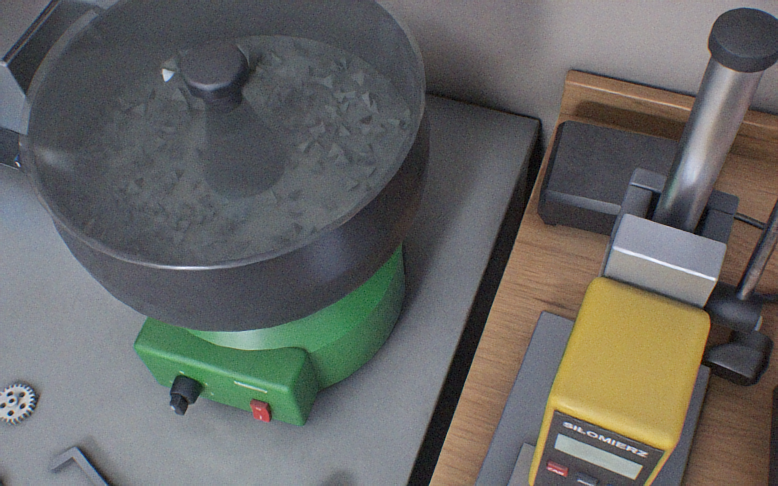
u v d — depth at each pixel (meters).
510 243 1.093
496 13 0.884
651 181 0.537
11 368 0.867
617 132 0.846
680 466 0.695
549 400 0.459
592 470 0.500
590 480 0.508
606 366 0.459
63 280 0.918
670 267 0.461
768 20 0.393
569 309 0.810
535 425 0.722
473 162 0.958
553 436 0.483
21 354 0.874
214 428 0.817
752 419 0.741
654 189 0.534
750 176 0.873
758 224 0.825
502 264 1.071
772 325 0.785
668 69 0.861
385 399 0.819
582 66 0.900
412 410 0.811
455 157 0.964
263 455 0.799
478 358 0.790
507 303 0.818
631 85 0.883
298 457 0.795
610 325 0.471
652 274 0.473
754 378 0.732
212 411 0.826
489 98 0.994
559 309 0.810
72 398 0.844
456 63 0.967
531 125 0.980
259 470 0.792
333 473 0.785
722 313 0.517
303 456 0.795
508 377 0.778
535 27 0.880
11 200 0.980
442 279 0.883
